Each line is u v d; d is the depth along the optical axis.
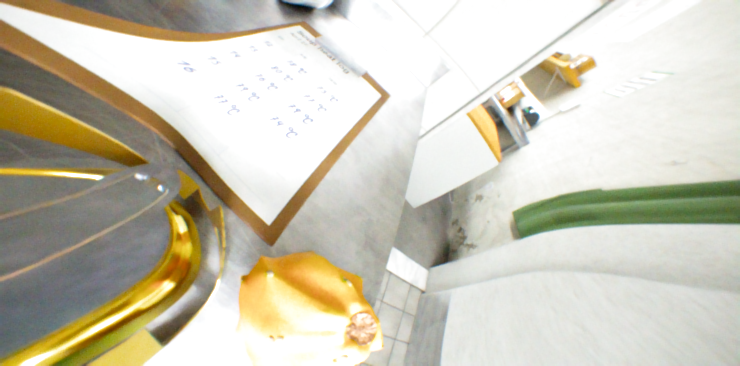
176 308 0.110
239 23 0.236
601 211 0.987
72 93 0.128
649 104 1.255
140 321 0.095
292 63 0.258
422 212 1.815
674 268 0.733
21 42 0.128
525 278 0.900
